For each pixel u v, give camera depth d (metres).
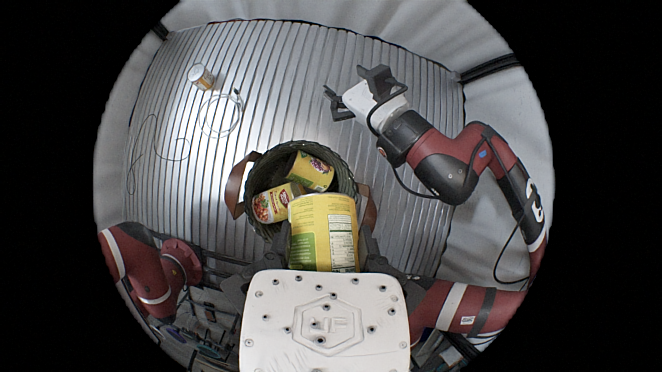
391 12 0.491
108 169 0.448
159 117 0.597
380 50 0.693
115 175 0.518
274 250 0.167
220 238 0.667
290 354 0.075
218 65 0.615
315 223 0.194
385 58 0.686
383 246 0.740
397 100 0.350
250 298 0.106
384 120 0.344
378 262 0.157
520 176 0.246
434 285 0.322
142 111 0.577
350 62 0.685
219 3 0.444
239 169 0.316
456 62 0.643
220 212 0.661
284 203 0.434
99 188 0.369
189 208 0.645
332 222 0.195
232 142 0.649
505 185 0.283
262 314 0.096
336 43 0.661
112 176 0.491
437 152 0.288
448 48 0.571
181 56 0.582
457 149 0.282
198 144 0.633
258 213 0.442
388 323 0.094
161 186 0.622
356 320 0.096
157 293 0.291
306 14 0.590
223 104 0.633
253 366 0.065
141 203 0.612
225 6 0.481
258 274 0.122
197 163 0.649
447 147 0.286
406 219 0.743
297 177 0.489
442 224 0.768
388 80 0.294
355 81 0.681
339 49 0.664
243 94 0.639
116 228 0.227
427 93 0.724
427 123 0.312
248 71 0.633
